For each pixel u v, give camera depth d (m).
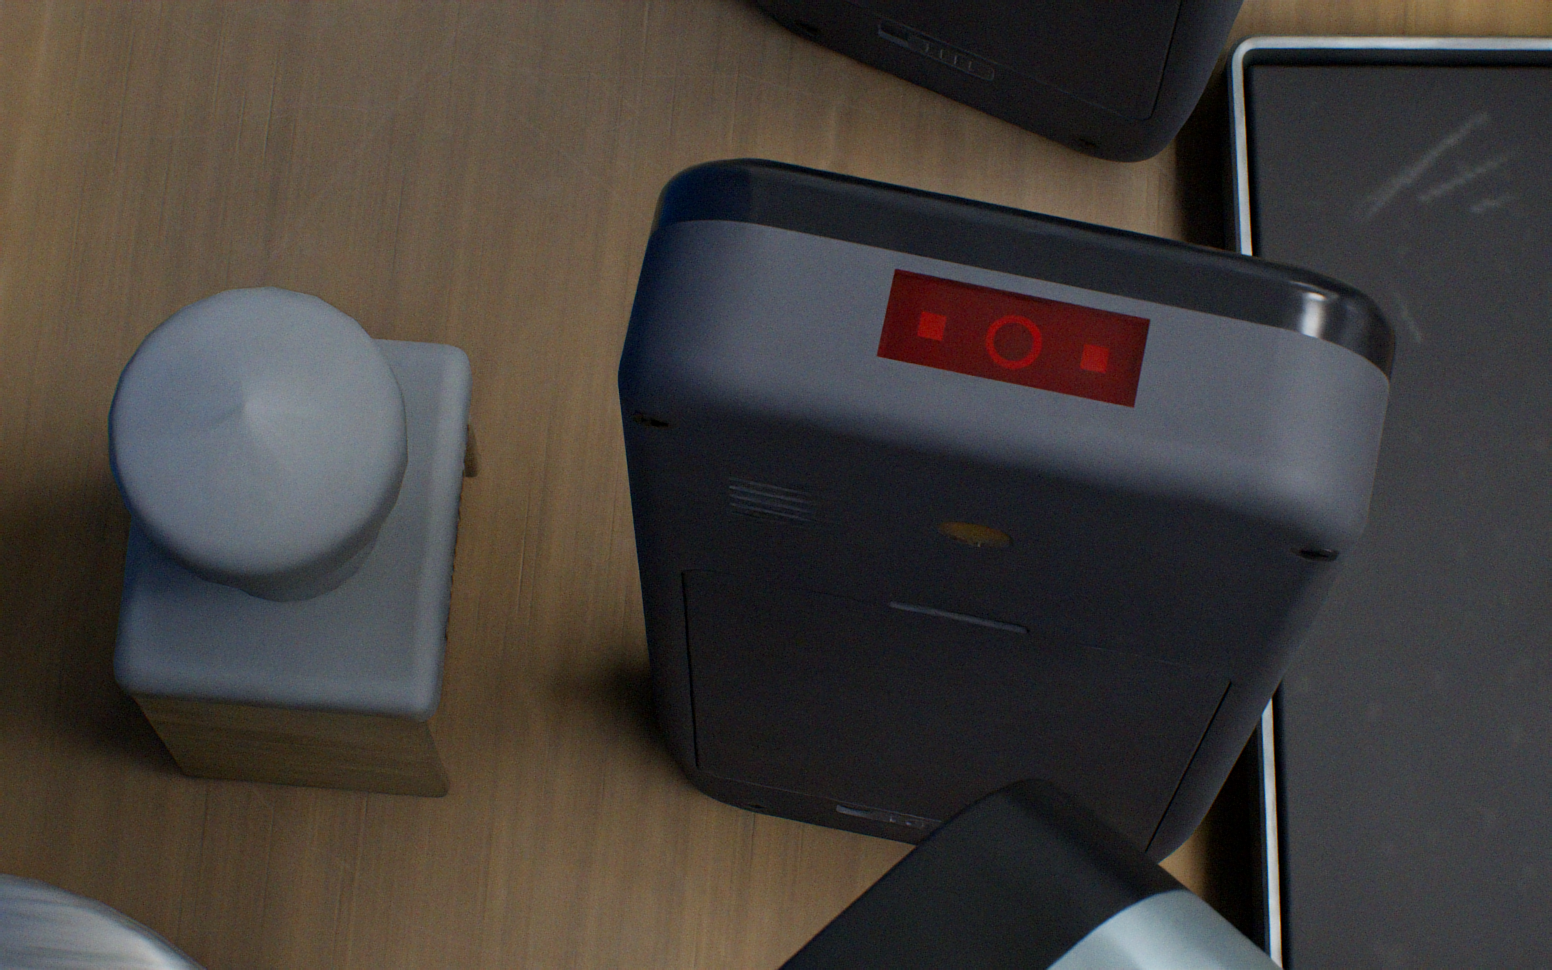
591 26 0.529
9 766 0.500
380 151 0.523
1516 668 0.495
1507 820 0.489
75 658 0.504
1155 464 0.329
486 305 0.518
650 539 0.380
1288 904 0.486
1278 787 0.492
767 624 0.401
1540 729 0.492
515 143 0.524
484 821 0.499
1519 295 0.508
